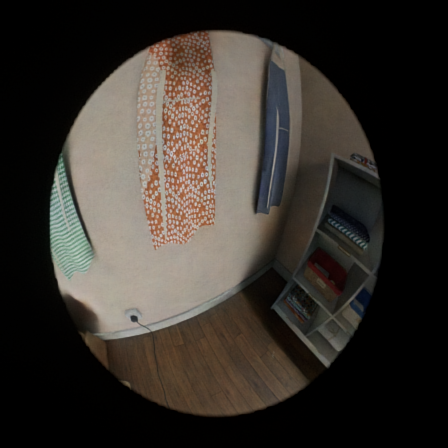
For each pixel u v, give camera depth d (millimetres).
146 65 114
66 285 194
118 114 176
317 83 291
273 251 1042
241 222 616
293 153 631
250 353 541
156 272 467
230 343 616
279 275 1082
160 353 501
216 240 575
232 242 645
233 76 268
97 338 330
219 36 145
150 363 418
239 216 590
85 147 152
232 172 464
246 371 436
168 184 311
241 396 292
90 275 280
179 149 275
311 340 439
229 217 557
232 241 641
